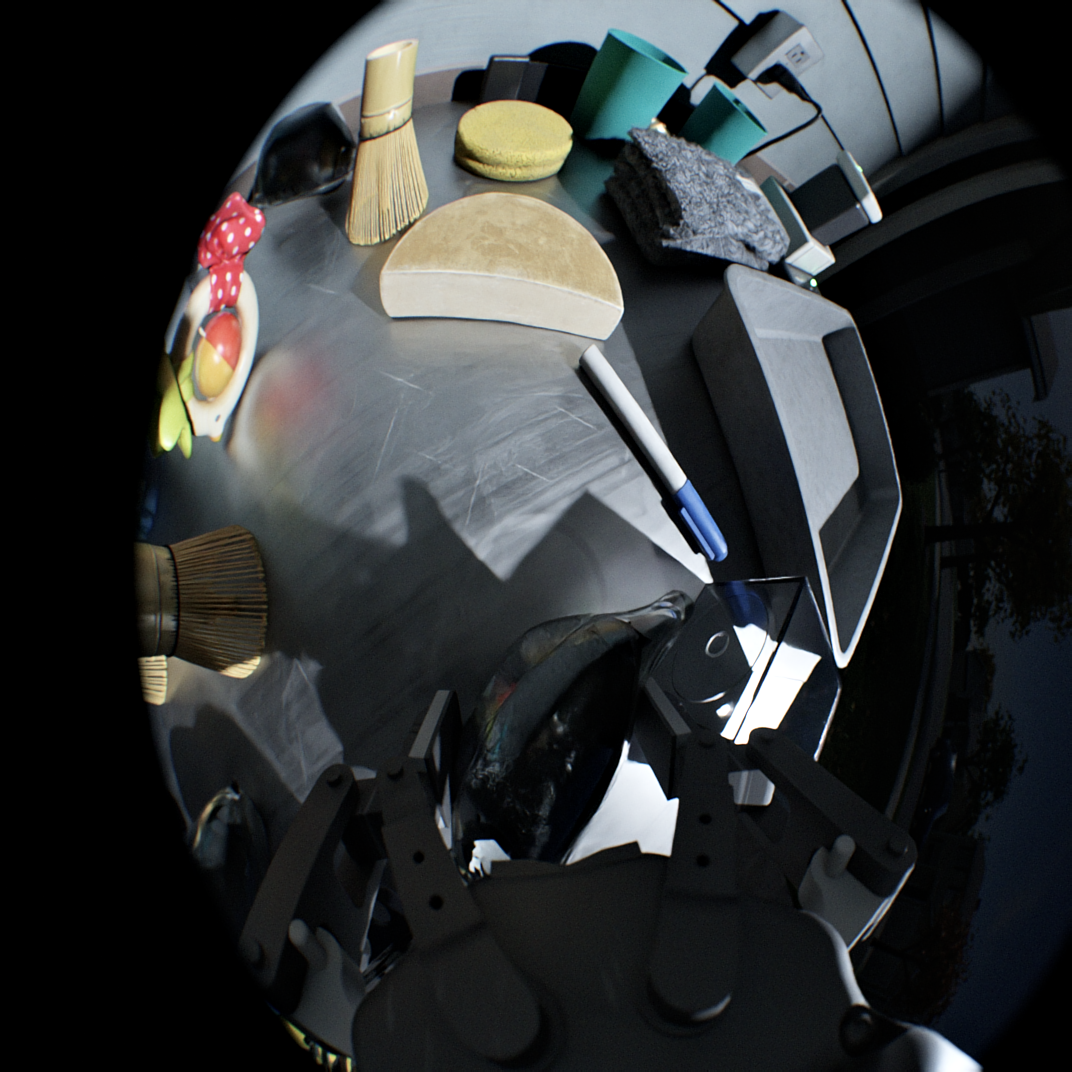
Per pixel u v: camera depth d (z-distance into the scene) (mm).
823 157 316
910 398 2846
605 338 167
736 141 191
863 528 343
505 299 121
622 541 169
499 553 133
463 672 120
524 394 142
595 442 164
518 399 141
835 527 315
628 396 161
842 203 201
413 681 106
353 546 93
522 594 138
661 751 92
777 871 1623
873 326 2854
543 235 120
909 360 2645
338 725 80
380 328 96
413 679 106
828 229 243
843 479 342
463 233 95
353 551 93
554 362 152
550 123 123
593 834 146
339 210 58
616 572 166
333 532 86
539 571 144
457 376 122
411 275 83
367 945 53
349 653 88
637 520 175
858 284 2733
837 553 313
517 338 140
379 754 91
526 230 114
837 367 368
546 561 146
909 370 2702
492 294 115
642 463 179
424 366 112
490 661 128
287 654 66
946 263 1607
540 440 147
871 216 206
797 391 291
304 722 67
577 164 162
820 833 52
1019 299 838
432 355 114
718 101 153
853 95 140
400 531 107
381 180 60
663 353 194
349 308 82
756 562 230
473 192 117
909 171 262
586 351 149
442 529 119
